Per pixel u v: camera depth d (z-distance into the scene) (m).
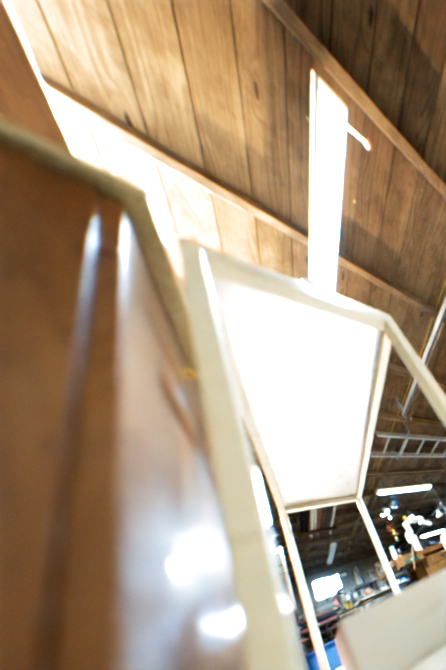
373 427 0.823
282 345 0.516
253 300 0.436
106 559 0.116
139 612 0.124
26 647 0.091
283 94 1.021
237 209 1.207
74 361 0.155
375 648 0.277
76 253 0.202
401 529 7.015
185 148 1.021
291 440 0.738
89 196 0.250
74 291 0.182
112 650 0.102
